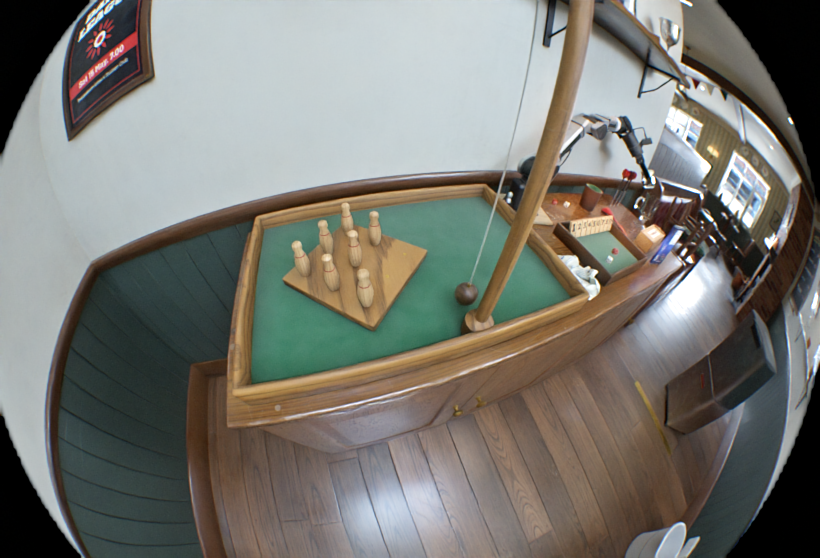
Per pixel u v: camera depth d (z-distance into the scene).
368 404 0.348
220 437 0.872
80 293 0.336
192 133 0.376
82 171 0.239
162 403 0.654
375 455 0.918
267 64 0.343
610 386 1.095
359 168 0.601
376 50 0.391
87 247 0.372
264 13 0.252
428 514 0.752
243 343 0.342
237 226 0.595
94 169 0.267
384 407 0.463
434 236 0.573
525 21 0.366
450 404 0.632
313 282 0.447
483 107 0.553
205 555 0.380
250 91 0.371
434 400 0.530
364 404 0.344
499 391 0.775
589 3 0.069
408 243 0.552
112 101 0.189
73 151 0.181
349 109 0.480
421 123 0.553
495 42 0.414
